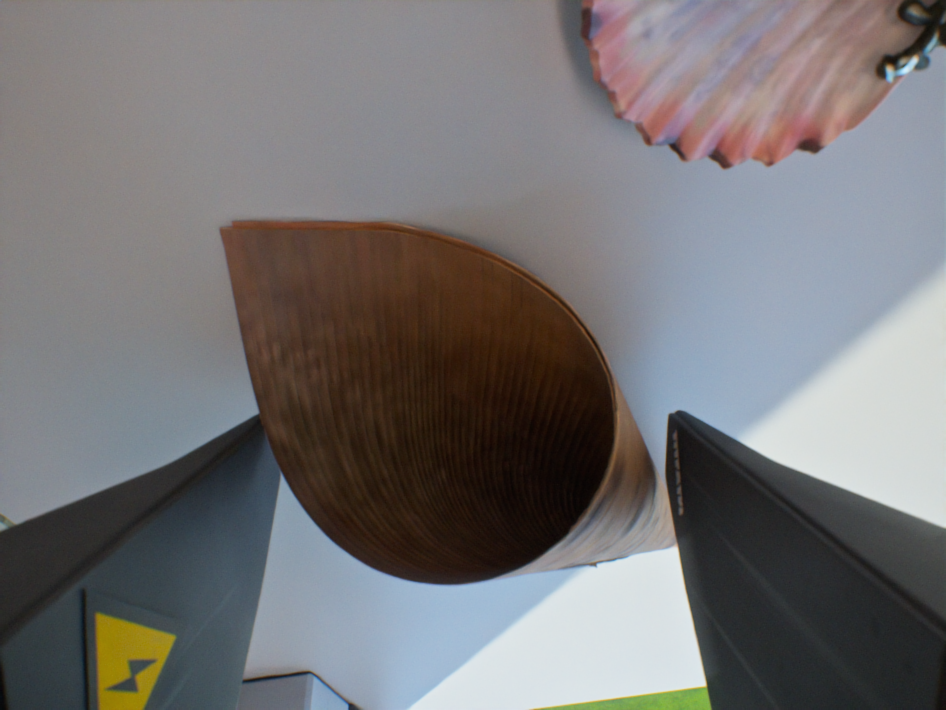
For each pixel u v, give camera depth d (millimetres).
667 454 124
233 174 99
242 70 89
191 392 130
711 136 88
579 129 96
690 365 130
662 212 106
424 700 245
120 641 72
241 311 112
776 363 130
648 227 108
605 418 132
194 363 125
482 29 86
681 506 116
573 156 99
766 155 89
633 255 112
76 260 108
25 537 73
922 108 95
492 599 193
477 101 93
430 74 90
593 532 102
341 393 123
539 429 140
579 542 101
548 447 144
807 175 102
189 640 88
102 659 69
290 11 84
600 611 200
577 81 91
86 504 82
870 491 162
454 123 95
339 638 207
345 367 122
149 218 104
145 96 91
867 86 84
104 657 69
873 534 74
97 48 86
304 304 115
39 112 91
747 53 85
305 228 105
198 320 118
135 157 97
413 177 100
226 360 125
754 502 89
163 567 82
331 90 91
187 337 121
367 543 114
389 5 84
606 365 103
